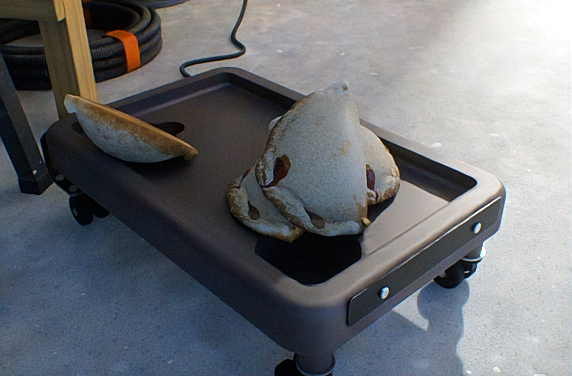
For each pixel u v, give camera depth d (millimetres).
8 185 849
